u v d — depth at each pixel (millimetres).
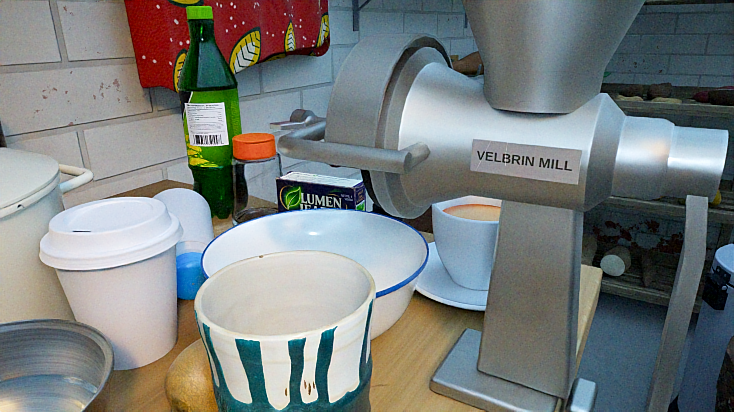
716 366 1257
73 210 323
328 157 245
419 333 362
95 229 292
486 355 297
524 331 279
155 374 322
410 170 234
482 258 377
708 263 2071
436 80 257
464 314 385
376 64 249
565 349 270
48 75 580
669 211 1744
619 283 1982
